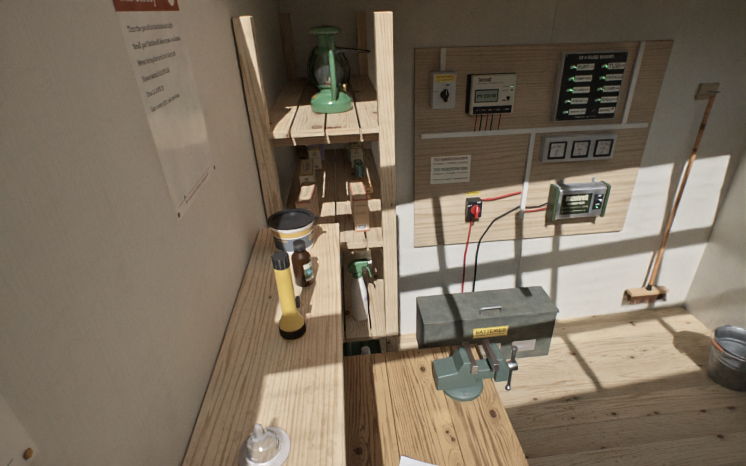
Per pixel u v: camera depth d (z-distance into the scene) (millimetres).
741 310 2447
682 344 2575
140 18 499
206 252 670
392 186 1162
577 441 2027
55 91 342
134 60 477
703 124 2189
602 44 1979
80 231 360
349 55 1901
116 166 424
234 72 935
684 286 2805
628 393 2265
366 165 1838
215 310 691
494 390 1200
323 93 1223
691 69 2103
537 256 2551
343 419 568
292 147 1890
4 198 283
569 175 2292
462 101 2037
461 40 1922
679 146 2302
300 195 1282
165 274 517
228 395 608
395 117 2057
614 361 2470
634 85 2075
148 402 452
